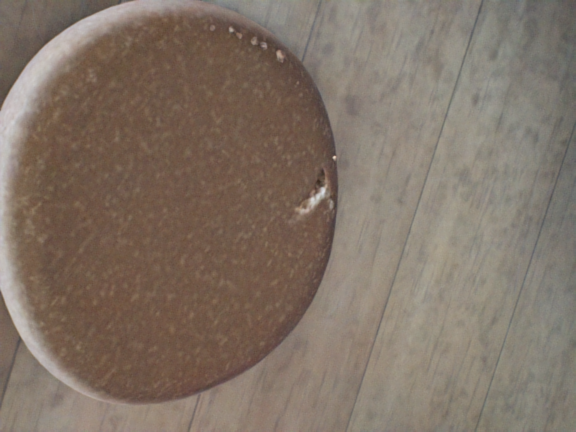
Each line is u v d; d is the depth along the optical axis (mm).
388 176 234
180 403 217
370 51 224
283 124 193
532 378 275
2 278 174
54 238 173
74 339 178
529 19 247
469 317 258
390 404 250
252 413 228
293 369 232
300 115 194
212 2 201
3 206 170
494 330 264
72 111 170
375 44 224
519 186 257
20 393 197
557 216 267
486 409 268
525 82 251
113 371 184
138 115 176
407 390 252
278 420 232
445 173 243
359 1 220
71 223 174
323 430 240
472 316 258
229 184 189
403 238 241
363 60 223
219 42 182
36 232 171
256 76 187
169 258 185
